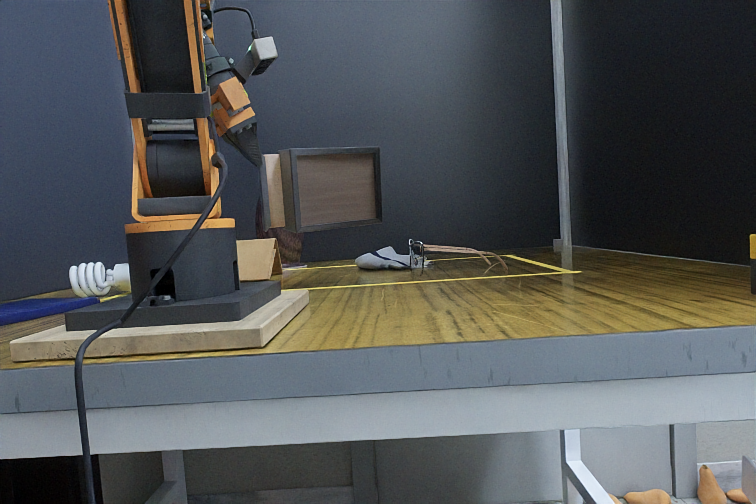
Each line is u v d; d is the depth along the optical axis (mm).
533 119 1173
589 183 1043
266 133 1195
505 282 594
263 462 1365
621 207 906
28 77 852
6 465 934
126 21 382
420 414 336
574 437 1173
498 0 1158
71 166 952
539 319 372
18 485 953
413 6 1164
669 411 330
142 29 407
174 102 394
